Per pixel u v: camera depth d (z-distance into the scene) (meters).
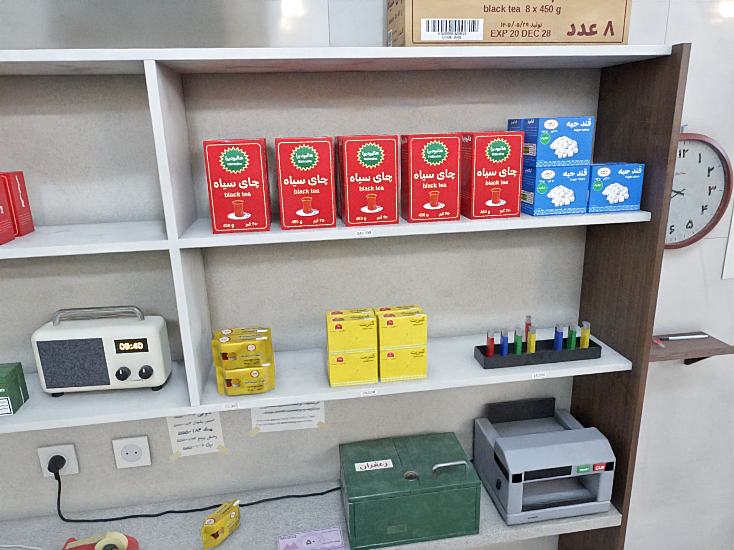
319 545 1.219
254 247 1.247
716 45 1.296
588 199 1.122
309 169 1.012
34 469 1.314
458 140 1.042
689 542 1.748
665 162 1.064
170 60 0.904
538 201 1.099
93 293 1.218
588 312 1.384
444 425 1.464
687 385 1.569
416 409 1.436
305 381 1.168
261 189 1.008
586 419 1.430
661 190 1.081
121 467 1.339
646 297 1.150
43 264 1.184
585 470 1.246
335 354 1.118
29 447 1.296
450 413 1.456
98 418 1.052
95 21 1.079
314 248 1.269
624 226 1.209
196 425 1.348
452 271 1.341
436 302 1.358
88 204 1.164
